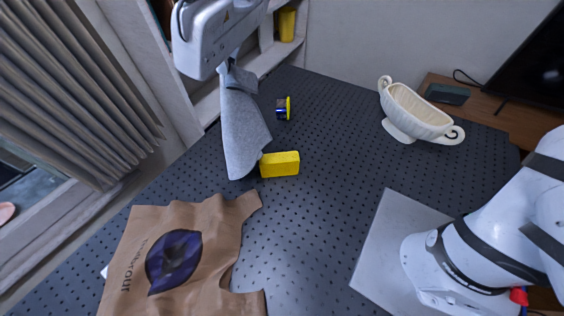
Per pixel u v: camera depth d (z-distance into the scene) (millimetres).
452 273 366
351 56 1374
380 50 1254
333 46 1394
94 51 546
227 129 427
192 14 197
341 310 448
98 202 881
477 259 318
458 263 352
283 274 493
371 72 1376
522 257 280
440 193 601
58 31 481
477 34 980
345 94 885
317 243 532
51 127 526
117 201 971
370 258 495
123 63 753
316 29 1377
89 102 572
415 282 453
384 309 437
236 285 483
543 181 246
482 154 676
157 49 611
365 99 861
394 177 637
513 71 872
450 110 987
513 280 293
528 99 908
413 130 638
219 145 740
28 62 446
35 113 491
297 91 909
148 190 641
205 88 1062
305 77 970
